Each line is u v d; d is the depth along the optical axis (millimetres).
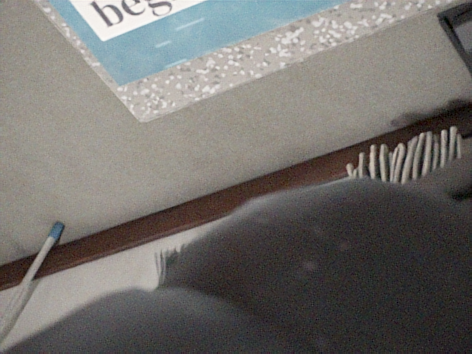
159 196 2016
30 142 1958
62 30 567
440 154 1620
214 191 1988
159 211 2041
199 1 536
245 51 561
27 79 1851
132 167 1971
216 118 1859
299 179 1878
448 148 1630
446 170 52
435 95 1763
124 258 2032
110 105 1869
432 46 1694
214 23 545
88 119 1899
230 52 563
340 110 1811
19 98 1884
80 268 2088
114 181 2003
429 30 1673
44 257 2073
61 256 2122
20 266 2178
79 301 2022
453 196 51
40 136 1944
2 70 1843
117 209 2056
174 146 1919
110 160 1965
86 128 1915
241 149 1904
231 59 566
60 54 1802
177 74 578
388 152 1798
